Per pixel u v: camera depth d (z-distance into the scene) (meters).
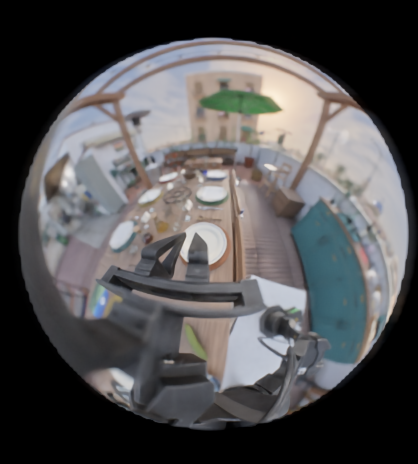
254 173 2.432
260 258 1.173
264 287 0.456
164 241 0.095
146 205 0.733
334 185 0.598
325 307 0.422
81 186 1.171
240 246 0.466
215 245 0.476
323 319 0.369
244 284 0.058
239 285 0.057
